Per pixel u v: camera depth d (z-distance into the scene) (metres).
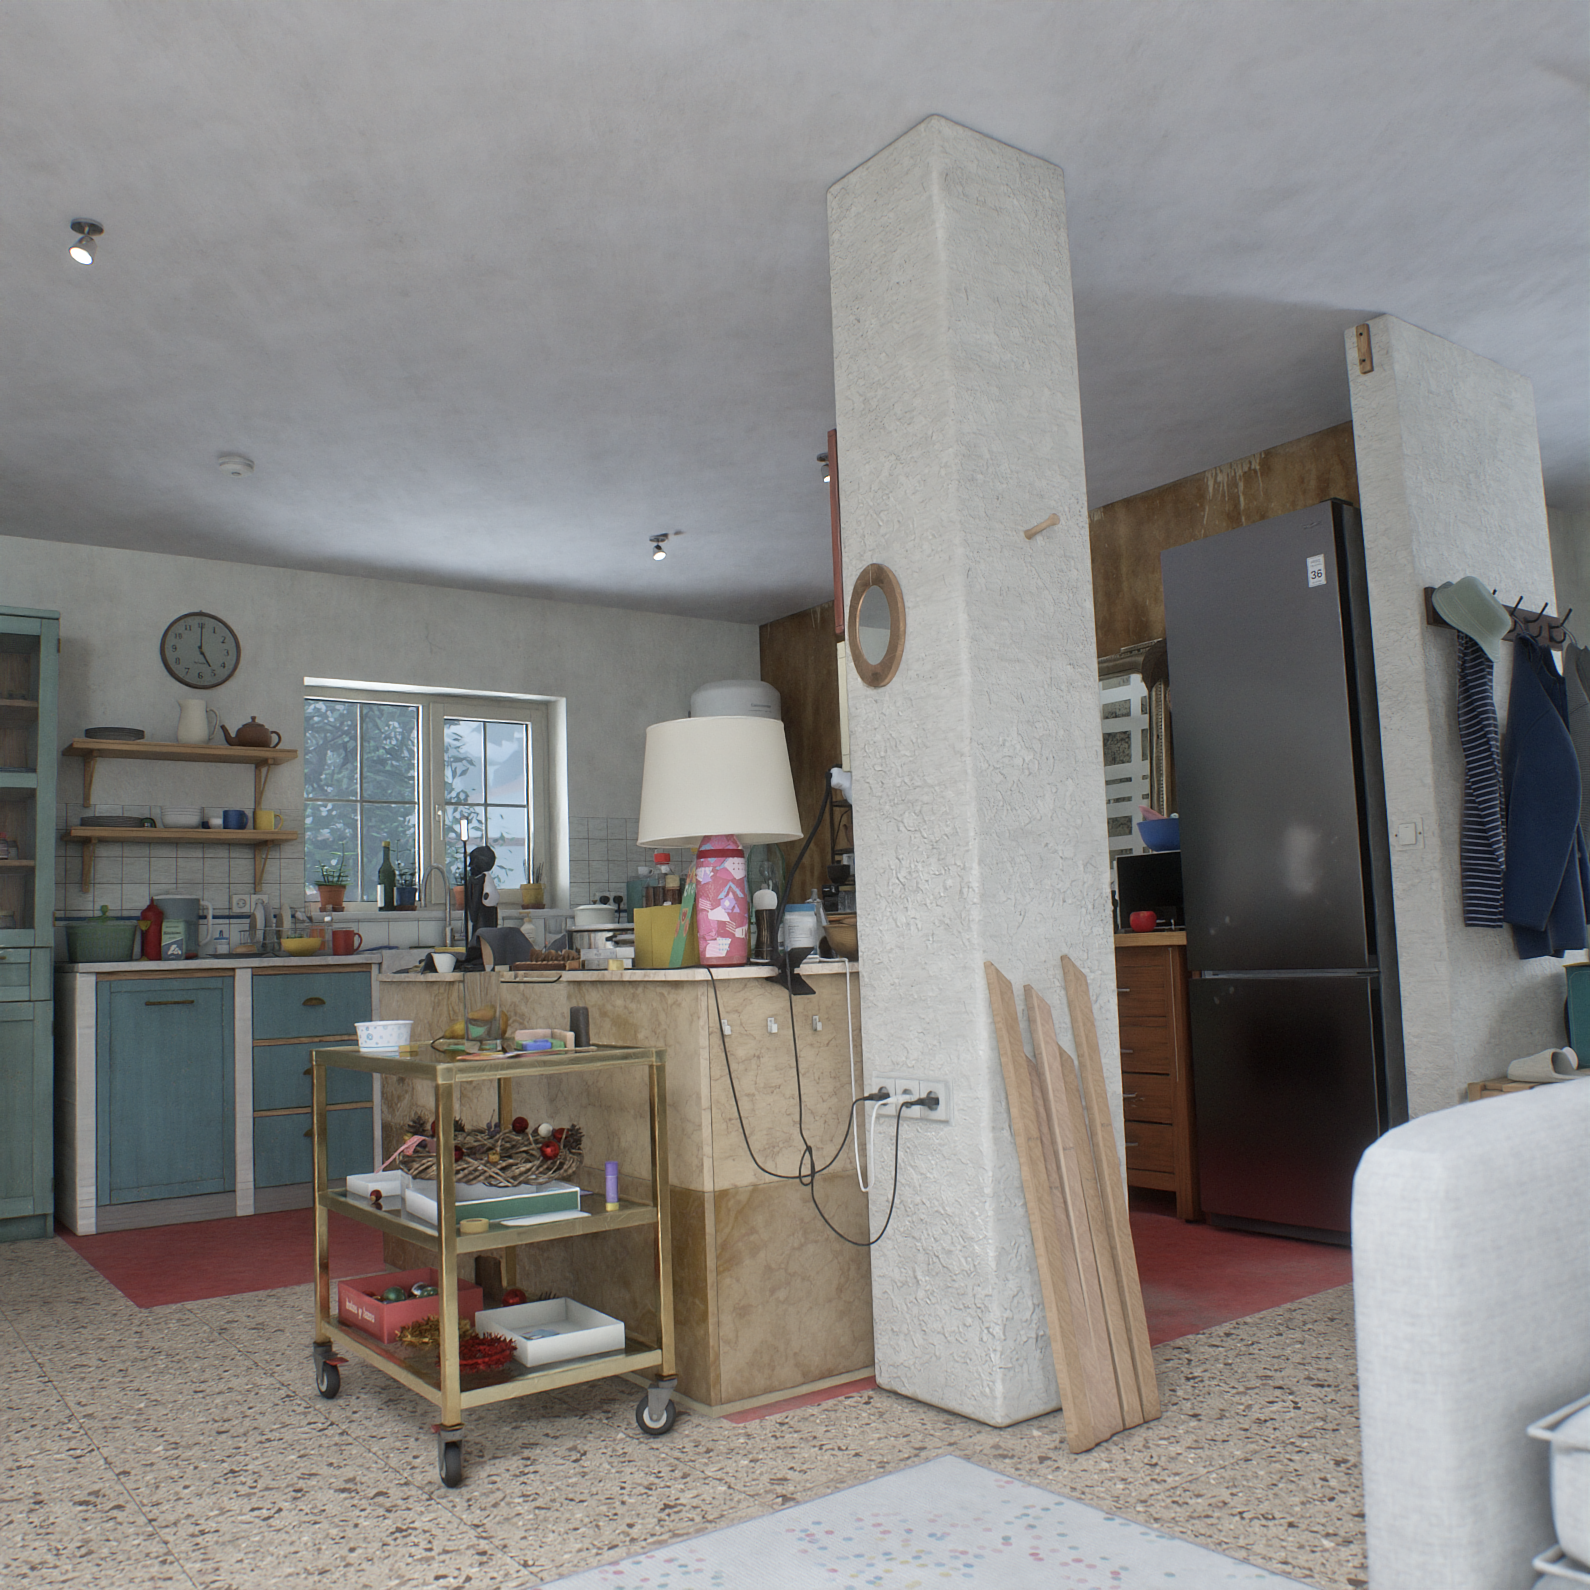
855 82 2.666
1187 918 4.205
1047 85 2.694
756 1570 1.955
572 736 6.550
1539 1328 1.275
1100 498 5.330
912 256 2.801
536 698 6.543
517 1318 2.738
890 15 2.468
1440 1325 1.219
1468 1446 1.211
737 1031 2.762
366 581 6.036
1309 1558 1.918
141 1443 2.555
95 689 5.342
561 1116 3.156
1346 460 4.579
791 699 7.006
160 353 3.716
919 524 2.759
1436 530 3.770
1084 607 2.864
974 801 2.626
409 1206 2.620
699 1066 2.707
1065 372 2.910
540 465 4.737
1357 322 3.817
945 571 2.694
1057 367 2.896
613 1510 2.204
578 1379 2.454
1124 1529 2.039
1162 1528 2.049
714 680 7.055
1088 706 2.839
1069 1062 2.661
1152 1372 2.546
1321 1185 3.808
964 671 2.652
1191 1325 3.127
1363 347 3.783
